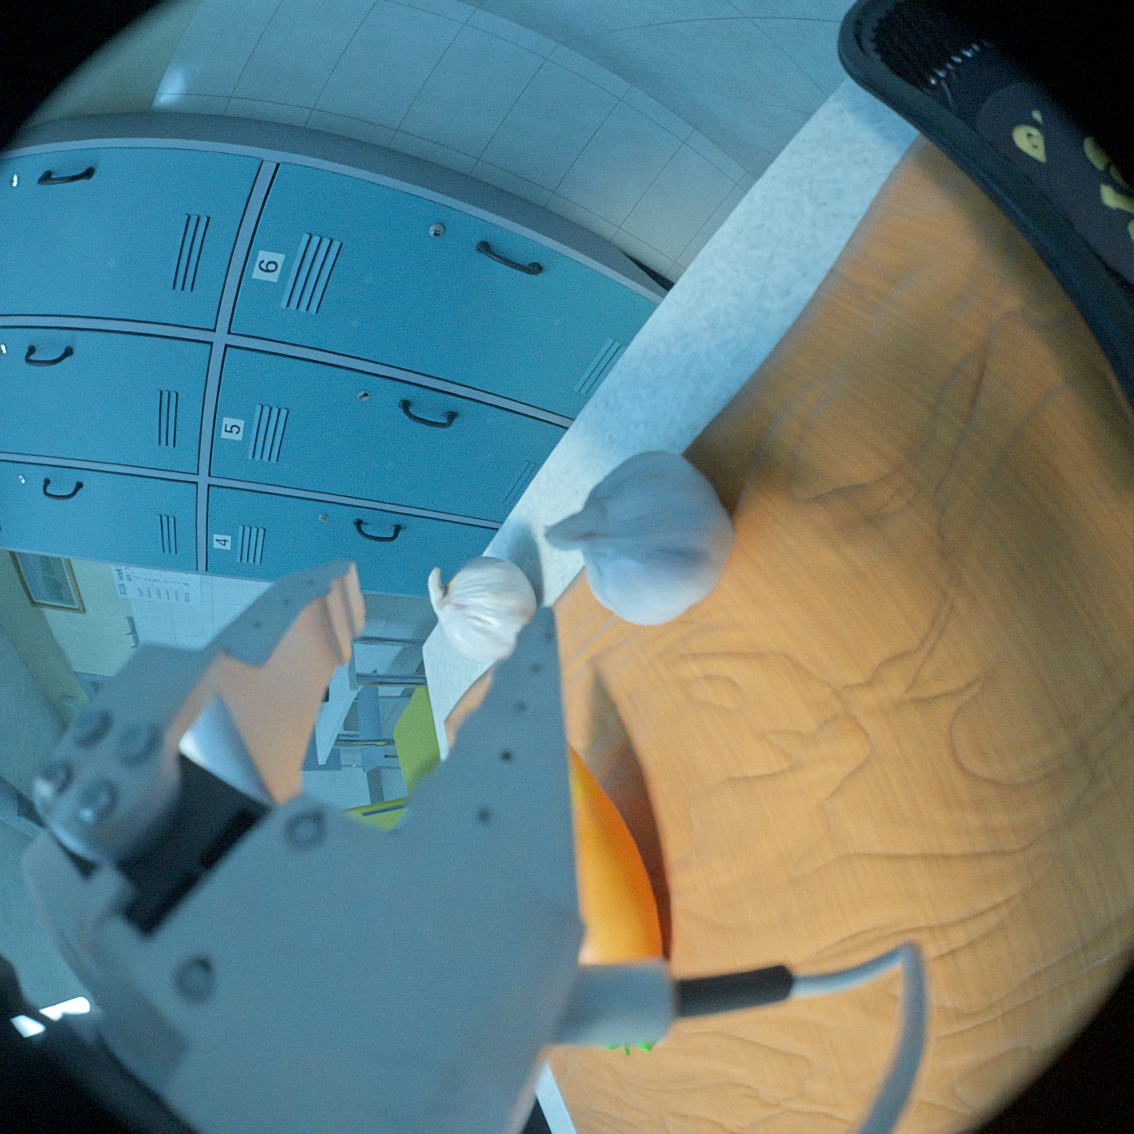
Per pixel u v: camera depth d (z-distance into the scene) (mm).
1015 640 76
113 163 281
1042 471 71
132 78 303
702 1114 103
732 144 766
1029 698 70
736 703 141
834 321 119
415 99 659
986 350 80
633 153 872
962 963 63
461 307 699
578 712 203
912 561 101
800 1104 77
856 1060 72
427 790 55
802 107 375
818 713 118
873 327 108
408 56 562
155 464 716
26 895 1003
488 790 56
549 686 75
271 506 904
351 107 630
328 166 449
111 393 566
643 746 171
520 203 816
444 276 647
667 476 130
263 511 906
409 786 1658
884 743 101
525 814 52
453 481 1004
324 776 3285
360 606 114
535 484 253
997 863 67
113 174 295
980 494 85
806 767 118
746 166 880
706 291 164
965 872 73
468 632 214
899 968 77
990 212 68
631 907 133
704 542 126
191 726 51
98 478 674
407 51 551
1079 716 58
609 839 143
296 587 99
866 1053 71
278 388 707
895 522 105
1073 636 63
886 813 96
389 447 886
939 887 77
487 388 842
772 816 124
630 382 198
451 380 808
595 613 201
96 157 255
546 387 874
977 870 70
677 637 164
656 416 184
